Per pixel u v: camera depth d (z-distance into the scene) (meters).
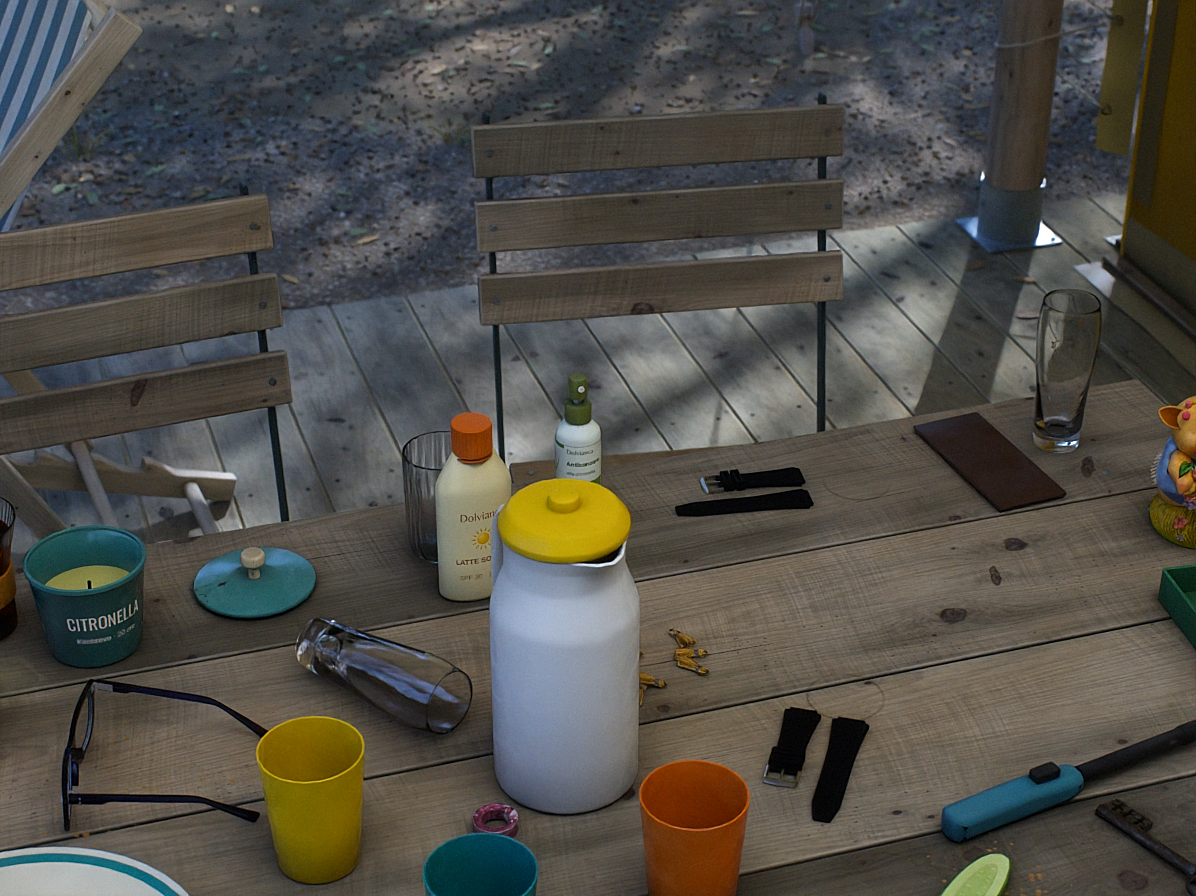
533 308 2.615
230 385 2.425
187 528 3.410
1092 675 1.838
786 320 3.998
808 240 4.280
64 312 2.338
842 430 2.176
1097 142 4.145
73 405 2.371
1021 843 1.660
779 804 1.697
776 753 1.742
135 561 1.861
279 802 1.579
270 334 3.948
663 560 1.981
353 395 3.762
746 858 1.645
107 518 3.191
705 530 2.023
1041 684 1.827
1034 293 4.092
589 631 1.604
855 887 1.618
